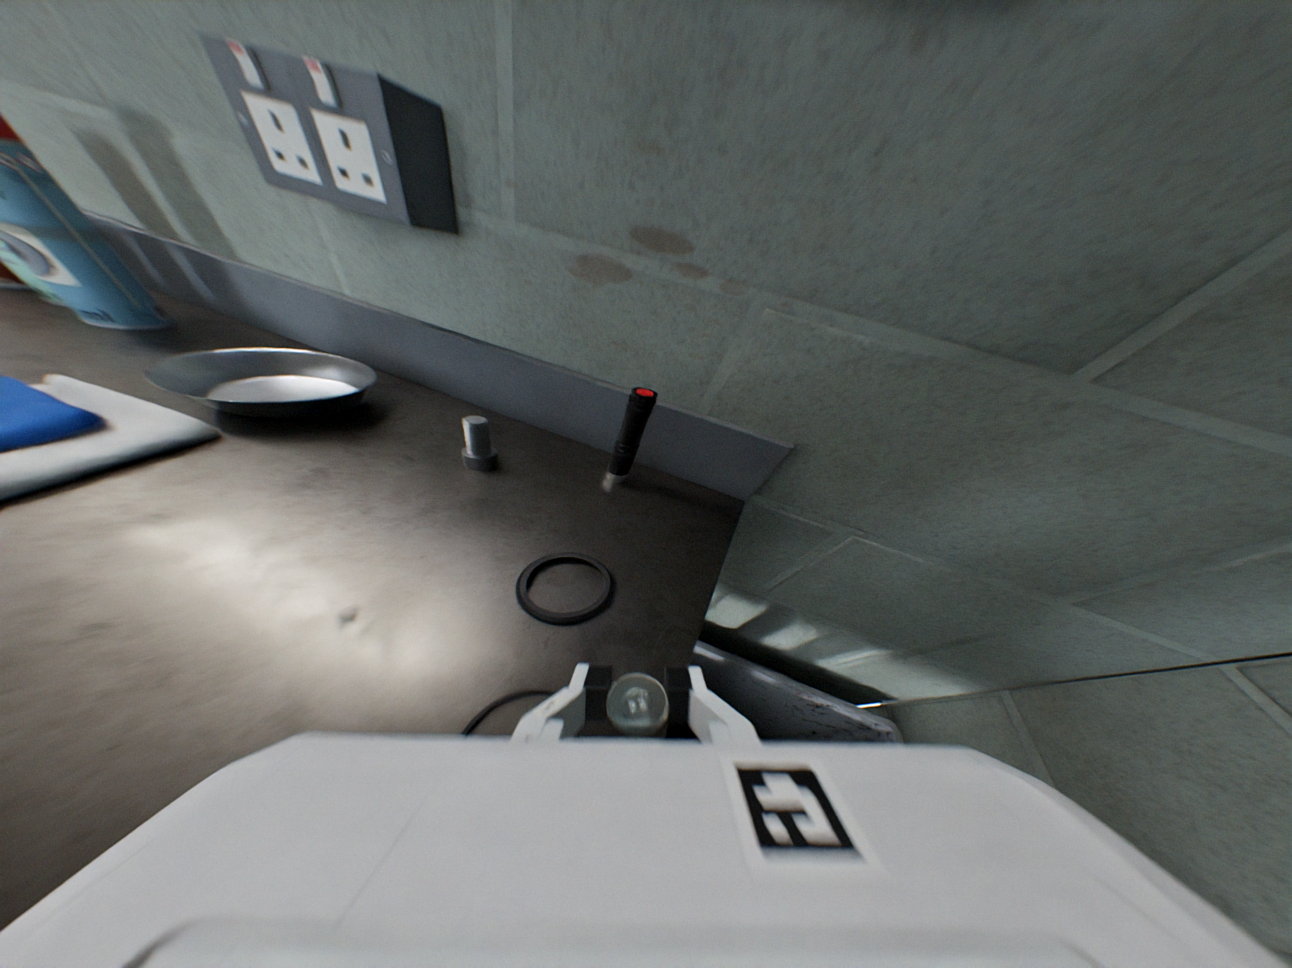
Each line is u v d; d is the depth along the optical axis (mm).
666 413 329
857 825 68
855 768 82
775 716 695
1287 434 205
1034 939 53
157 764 130
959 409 255
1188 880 283
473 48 208
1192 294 181
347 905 54
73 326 361
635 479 363
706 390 315
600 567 246
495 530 262
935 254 202
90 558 183
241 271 392
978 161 174
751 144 196
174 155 332
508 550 250
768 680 590
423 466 304
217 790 72
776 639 608
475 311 339
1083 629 359
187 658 158
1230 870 270
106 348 342
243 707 149
